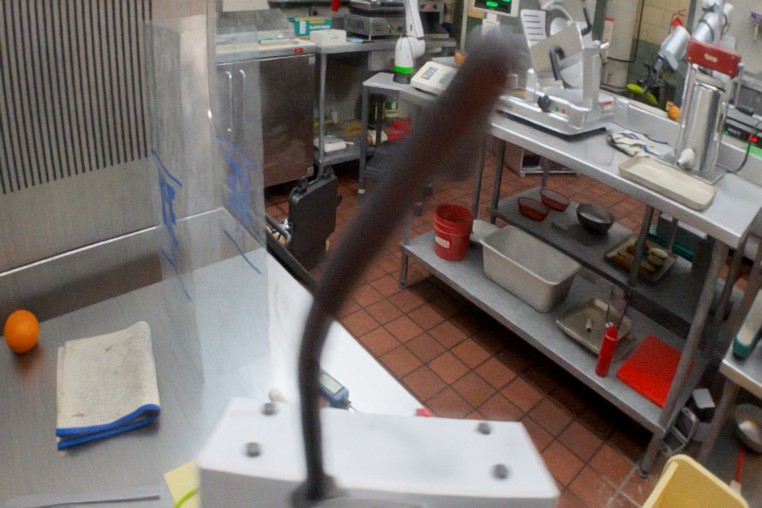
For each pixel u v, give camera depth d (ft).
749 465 5.059
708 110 5.309
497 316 7.265
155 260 3.253
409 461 0.496
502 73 0.178
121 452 1.996
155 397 2.175
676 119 8.008
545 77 6.300
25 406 2.109
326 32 11.070
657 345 6.642
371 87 10.893
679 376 5.110
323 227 9.076
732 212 4.675
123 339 2.528
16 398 2.138
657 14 19.111
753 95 9.869
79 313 2.754
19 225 2.574
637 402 5.750
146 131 2.941
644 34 19.825
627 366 6.248
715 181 5.489
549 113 6.188
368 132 13.134
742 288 9.788
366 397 2.420
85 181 2.778
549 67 6.053
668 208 4.769
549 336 6.814
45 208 2.656
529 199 10.573
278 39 10.652
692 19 12.182
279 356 2.620
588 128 6.303
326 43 11.043
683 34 7.261
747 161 5.696
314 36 11.053
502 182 13.797
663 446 5.960
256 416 0.549
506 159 14.847
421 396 6.850
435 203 12.268
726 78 8.210
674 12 18.474
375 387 2.481
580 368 6.269
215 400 2.319
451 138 0.199
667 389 5.875
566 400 6.880
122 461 1.959
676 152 6.133
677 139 5.859
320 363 0.311
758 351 4.658
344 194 12.355
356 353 2.685
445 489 0.458
